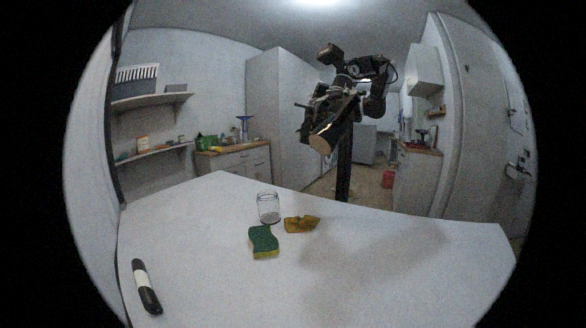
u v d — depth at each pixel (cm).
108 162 29.0
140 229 30.2
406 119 303.2
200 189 69.9
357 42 152.9
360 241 35.8
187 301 14.9
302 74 188.8
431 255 23.8
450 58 51.5
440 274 17.0
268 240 34.8
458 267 15.4
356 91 29.9
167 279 17.9
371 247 32.9
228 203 57.4
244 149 147.0
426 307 11.2
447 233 28.5
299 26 123.8
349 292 21.3
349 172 78.1
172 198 57.4
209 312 14.5
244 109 185.2
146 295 8.3
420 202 118.1
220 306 16.7
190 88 113.3
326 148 35.4
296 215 50.2
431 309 9.9
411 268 22.7
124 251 16.8
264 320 15.6
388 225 40.4
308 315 17.1
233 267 27.6
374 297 18.7
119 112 50.5
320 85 47.7
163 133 99.7
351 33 131.1
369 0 59.4
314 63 253.3
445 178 88.2
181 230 36.9
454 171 80.1
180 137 110.1
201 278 22.2
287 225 43.0
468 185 69.4
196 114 128.3
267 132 177.7
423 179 112.5
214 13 69.5
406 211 128.5
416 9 43.8
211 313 14.4
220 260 29.0
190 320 10.7
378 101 53.6
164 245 28.2
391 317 12.9
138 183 79.9
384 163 385.6
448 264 18.3
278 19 106.3
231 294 20.3
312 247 35.4
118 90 33.1
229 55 140.2
